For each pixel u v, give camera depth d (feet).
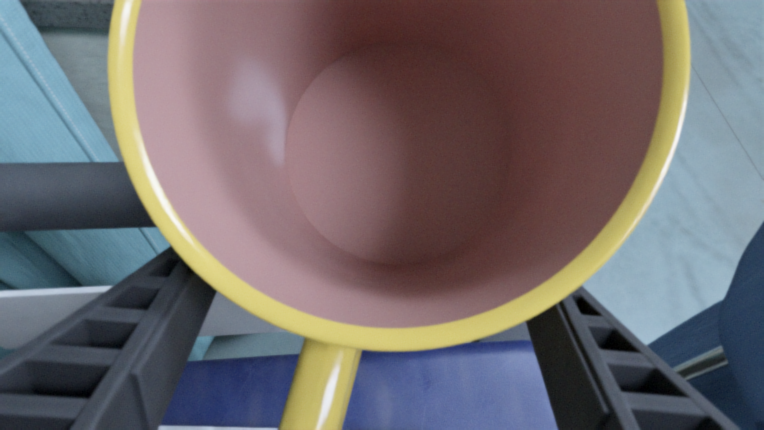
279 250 0.345
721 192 4.949
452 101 0.531
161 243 1.745
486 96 0.530
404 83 0.534
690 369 1.469
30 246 1.469
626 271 4.350
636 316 4.125
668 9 0.242
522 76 0.444
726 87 5.828
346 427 1.009
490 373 1.097
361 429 1.010
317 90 0.538
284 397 1.029
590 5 0.298
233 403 1.013
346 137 0.535
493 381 1.089
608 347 0.290
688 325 1.967
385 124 0.534
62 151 1.195
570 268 0.241
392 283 0.387
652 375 0.263
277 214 0.432
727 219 4.772
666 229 4.638
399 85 0.534
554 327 0.299
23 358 0.224
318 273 0.349
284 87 0.489
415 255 0.527
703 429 0.240
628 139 0.265
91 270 1.467
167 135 0.281
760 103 5.729
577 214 0.282
